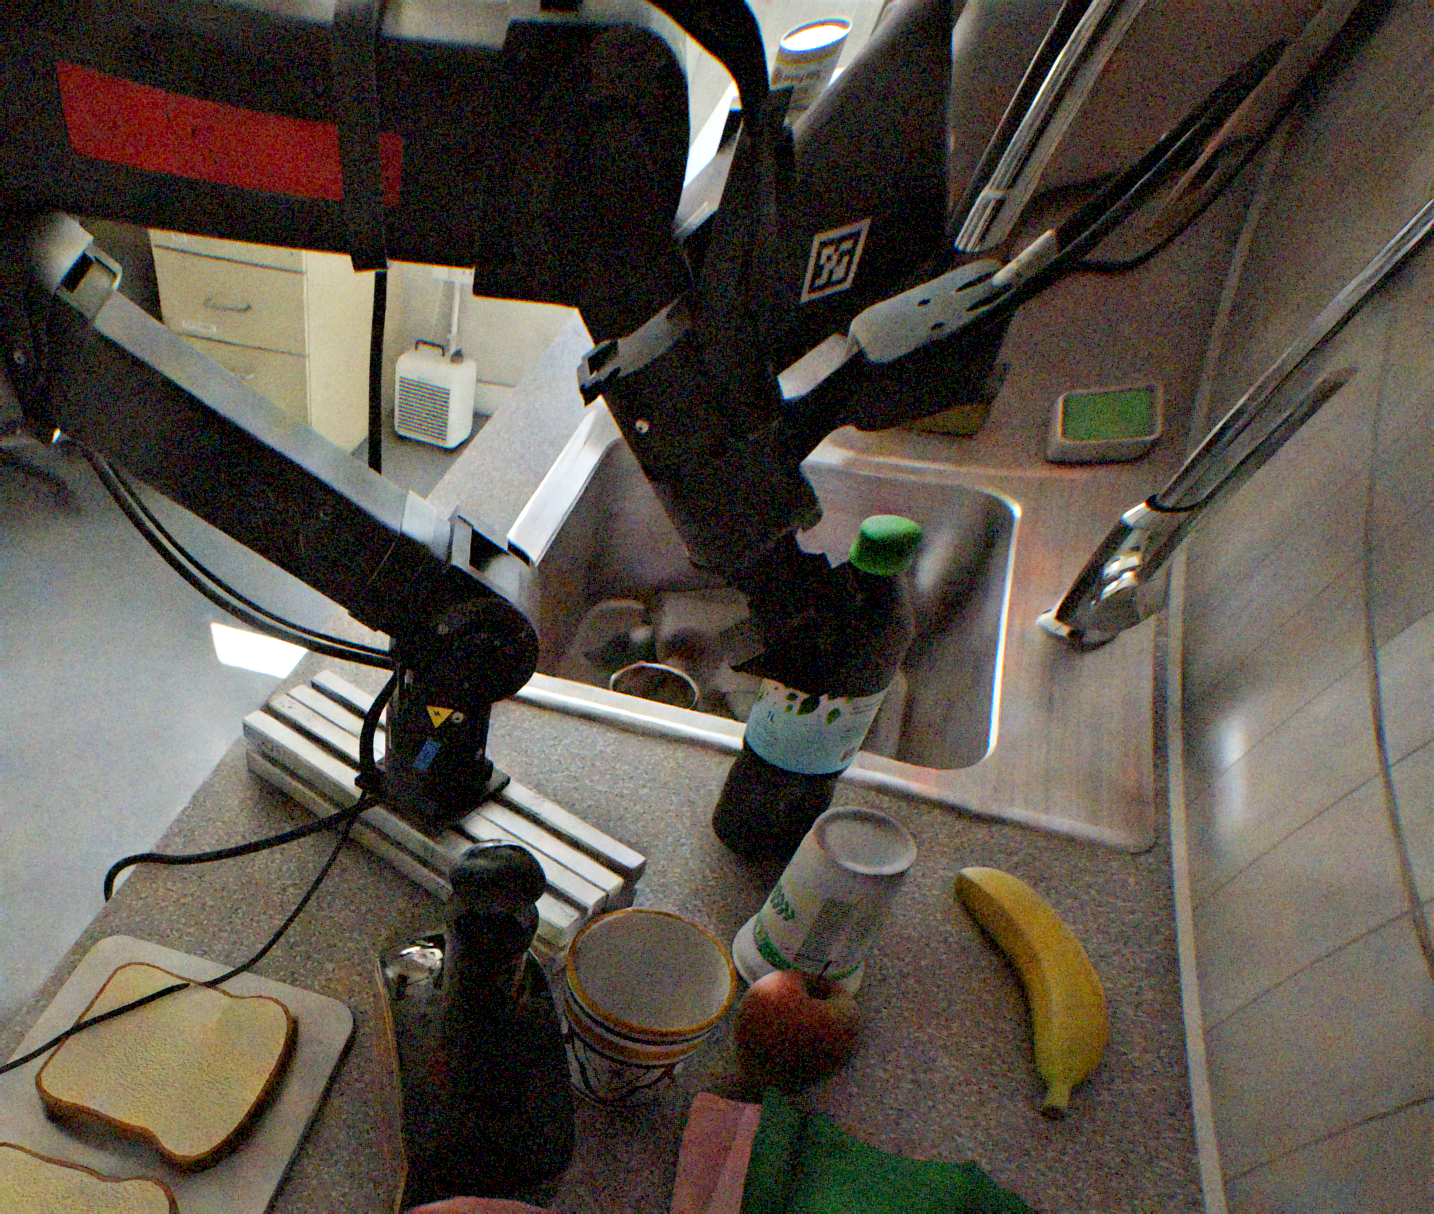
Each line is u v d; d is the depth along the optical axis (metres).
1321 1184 0.449
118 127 0.370
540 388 1.065
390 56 0.351
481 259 0.384
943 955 0.590
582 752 0.701
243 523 0.474
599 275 0.373
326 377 2.656
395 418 2.966
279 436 0.458
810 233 0.368
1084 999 0.531
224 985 0.560
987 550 0.929
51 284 0.403
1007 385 1.043
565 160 0.352
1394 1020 0.454
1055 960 0.550
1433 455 0.645
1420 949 0.461
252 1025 0.527
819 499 0.981
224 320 2.535
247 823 0.656
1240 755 0.629
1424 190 0.866
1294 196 1.090
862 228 0.365
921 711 0.937
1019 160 0.640
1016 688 0.744
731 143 0.389
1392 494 0.652
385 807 0.606
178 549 0.565
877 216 0.364
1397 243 0.646
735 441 0.425
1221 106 0.382
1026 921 0.569
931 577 0.987
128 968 0.550
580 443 0.979
